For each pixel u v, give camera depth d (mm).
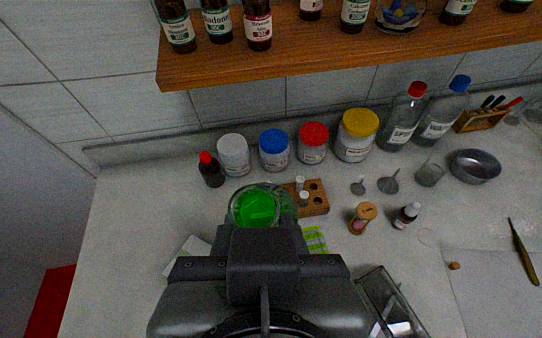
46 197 736
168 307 112
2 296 991
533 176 621
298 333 98
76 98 496
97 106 518
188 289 123
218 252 169
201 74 313
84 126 553
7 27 387
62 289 1242
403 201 589
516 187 605
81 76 462
